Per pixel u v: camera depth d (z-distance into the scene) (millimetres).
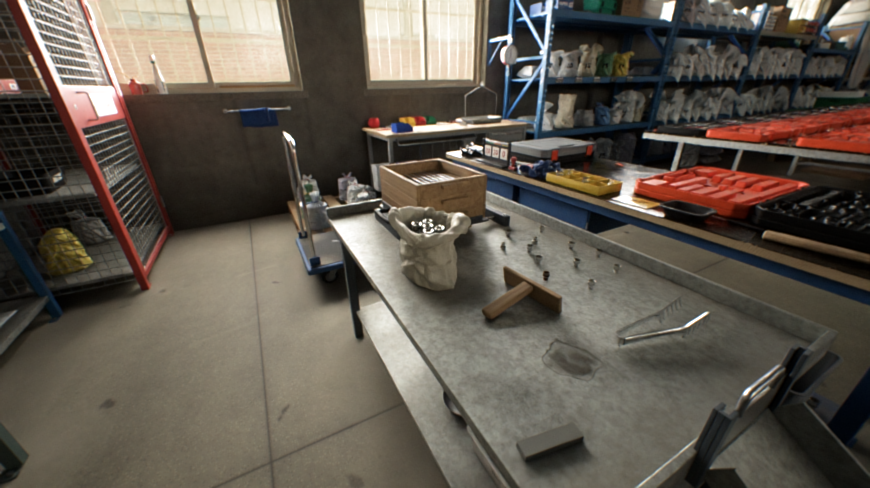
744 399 442
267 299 1961
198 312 1860
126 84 2536
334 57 3020
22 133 2274
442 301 841
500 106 4024
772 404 544
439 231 868
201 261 2418
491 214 1331
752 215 928
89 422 1250
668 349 675
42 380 1439
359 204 1451
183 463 1105
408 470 1070
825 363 995
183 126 2705
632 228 2801
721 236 859
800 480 490
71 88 1754
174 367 1491
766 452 503
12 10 1453
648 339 702
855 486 478
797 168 4549
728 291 793
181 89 2688
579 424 530
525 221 1321
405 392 1156
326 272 2060
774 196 988
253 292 2032
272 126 2996
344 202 3447
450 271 873
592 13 3307
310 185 2736
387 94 3352
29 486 1050
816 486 490
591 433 516
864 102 4530
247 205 3140
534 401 570
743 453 493
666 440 504
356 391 1353
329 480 1048
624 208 1076
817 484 493
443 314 793
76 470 1091
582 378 613
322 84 3056
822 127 2483
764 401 510
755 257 830
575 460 480
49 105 2324
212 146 2845
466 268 991
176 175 2804
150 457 1125
